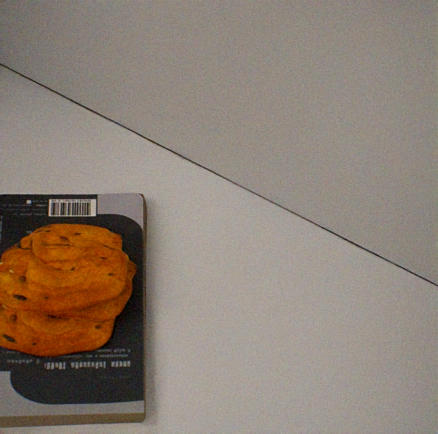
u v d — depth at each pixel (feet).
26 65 2.438
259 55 1.864
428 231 2.090
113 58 2.174
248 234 2.318
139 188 2.362
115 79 2.253
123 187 2.361
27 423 2.058
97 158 2.395
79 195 2.238
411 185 1.971
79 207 2.224
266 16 1.750
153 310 2.218
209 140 2.262
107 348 2.076
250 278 2.265
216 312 2.222
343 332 2.214
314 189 2.197
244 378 2.154
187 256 2.284
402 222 2.116
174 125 2.291
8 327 2.030
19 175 2.364
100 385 2.038
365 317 2.233
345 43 1.696
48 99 2.468
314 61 1.788
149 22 1.971
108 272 1.966
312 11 1.670
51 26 2.201
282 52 1.816
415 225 2.097
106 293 1.950
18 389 2.020
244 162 2.263
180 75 2.082
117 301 2.023
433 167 1.876
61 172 2.373
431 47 1.590
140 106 2.301
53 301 1.925
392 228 2.161
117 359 2.066
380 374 2.172
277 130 2.063
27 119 2.438
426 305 2.254
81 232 2.052
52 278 1.942
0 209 2.207
